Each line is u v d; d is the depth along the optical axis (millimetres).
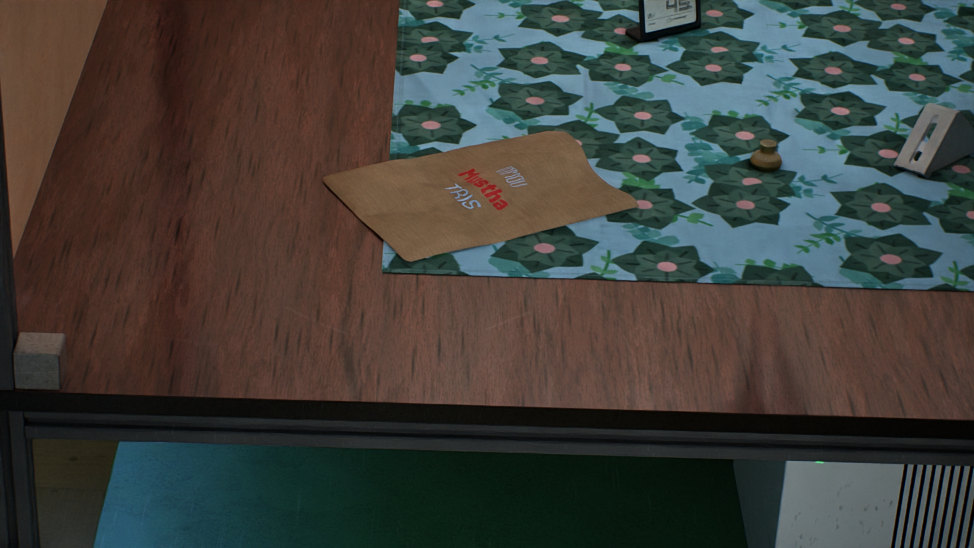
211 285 2043
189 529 2598
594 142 2333
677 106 2419
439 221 2153
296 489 2677
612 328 2005
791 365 1962
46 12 2204
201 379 1903
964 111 2438
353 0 2644
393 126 2347
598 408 1888
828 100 2448
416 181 2227
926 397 1925
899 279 2103
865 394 1925
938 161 2293
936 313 2052
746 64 2524
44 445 3142
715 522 2653
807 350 1985
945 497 2381
